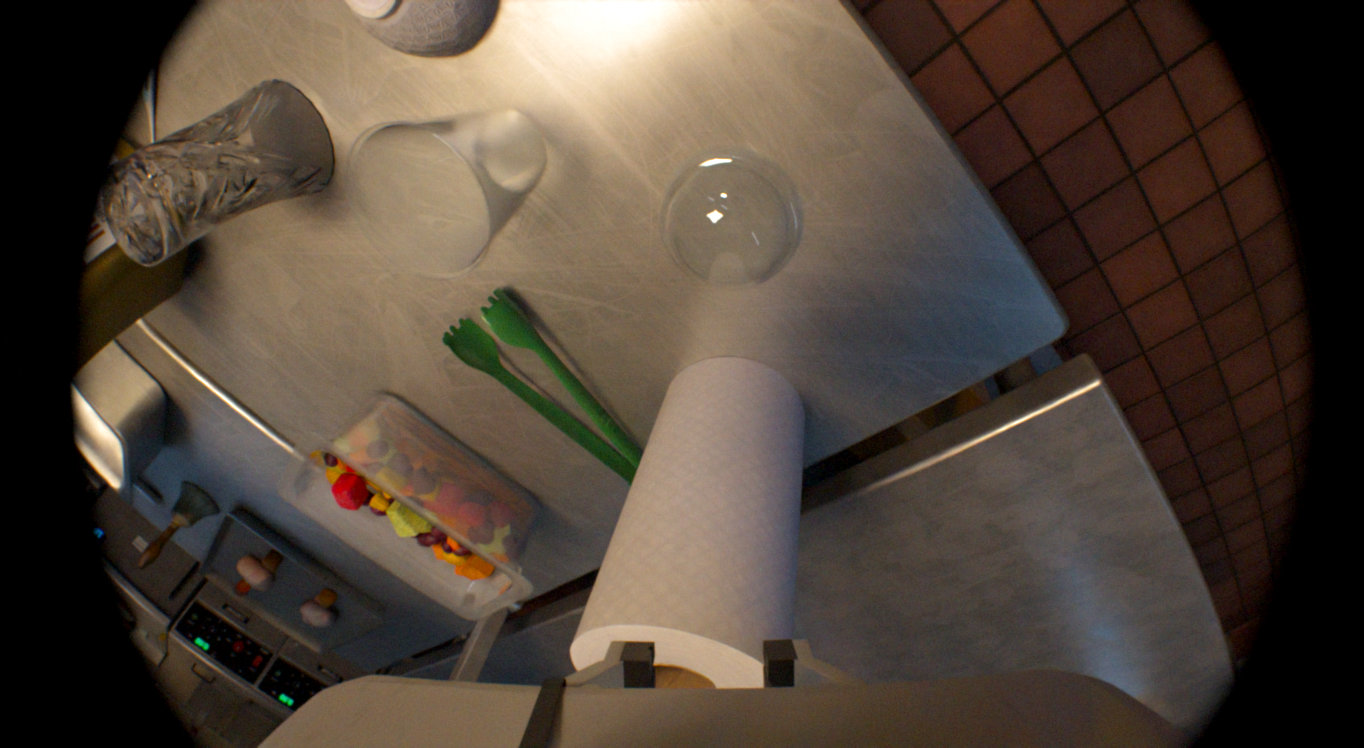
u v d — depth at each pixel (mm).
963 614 585
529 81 336
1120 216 1103
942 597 572
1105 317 1247
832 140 324
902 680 700
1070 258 1184
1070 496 453
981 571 535
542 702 120
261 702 1878
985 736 103
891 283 372
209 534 923
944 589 563
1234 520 1528
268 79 363
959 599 569
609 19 306
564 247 405
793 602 316
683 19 299
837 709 118
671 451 360
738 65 309
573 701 124
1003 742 101
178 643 1733
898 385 421
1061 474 441
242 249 471
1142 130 991
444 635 918
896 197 337
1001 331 376
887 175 330
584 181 371
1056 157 1066
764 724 114
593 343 455
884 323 391
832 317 397
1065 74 970
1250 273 1092
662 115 335
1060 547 493
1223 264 1099
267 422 637
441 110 358
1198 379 1282
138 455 661
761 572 295
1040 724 105
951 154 314
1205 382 1282
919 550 533
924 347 396
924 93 1053
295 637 1096
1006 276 352
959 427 460
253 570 893
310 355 540
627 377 471
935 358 400
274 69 358
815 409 451
